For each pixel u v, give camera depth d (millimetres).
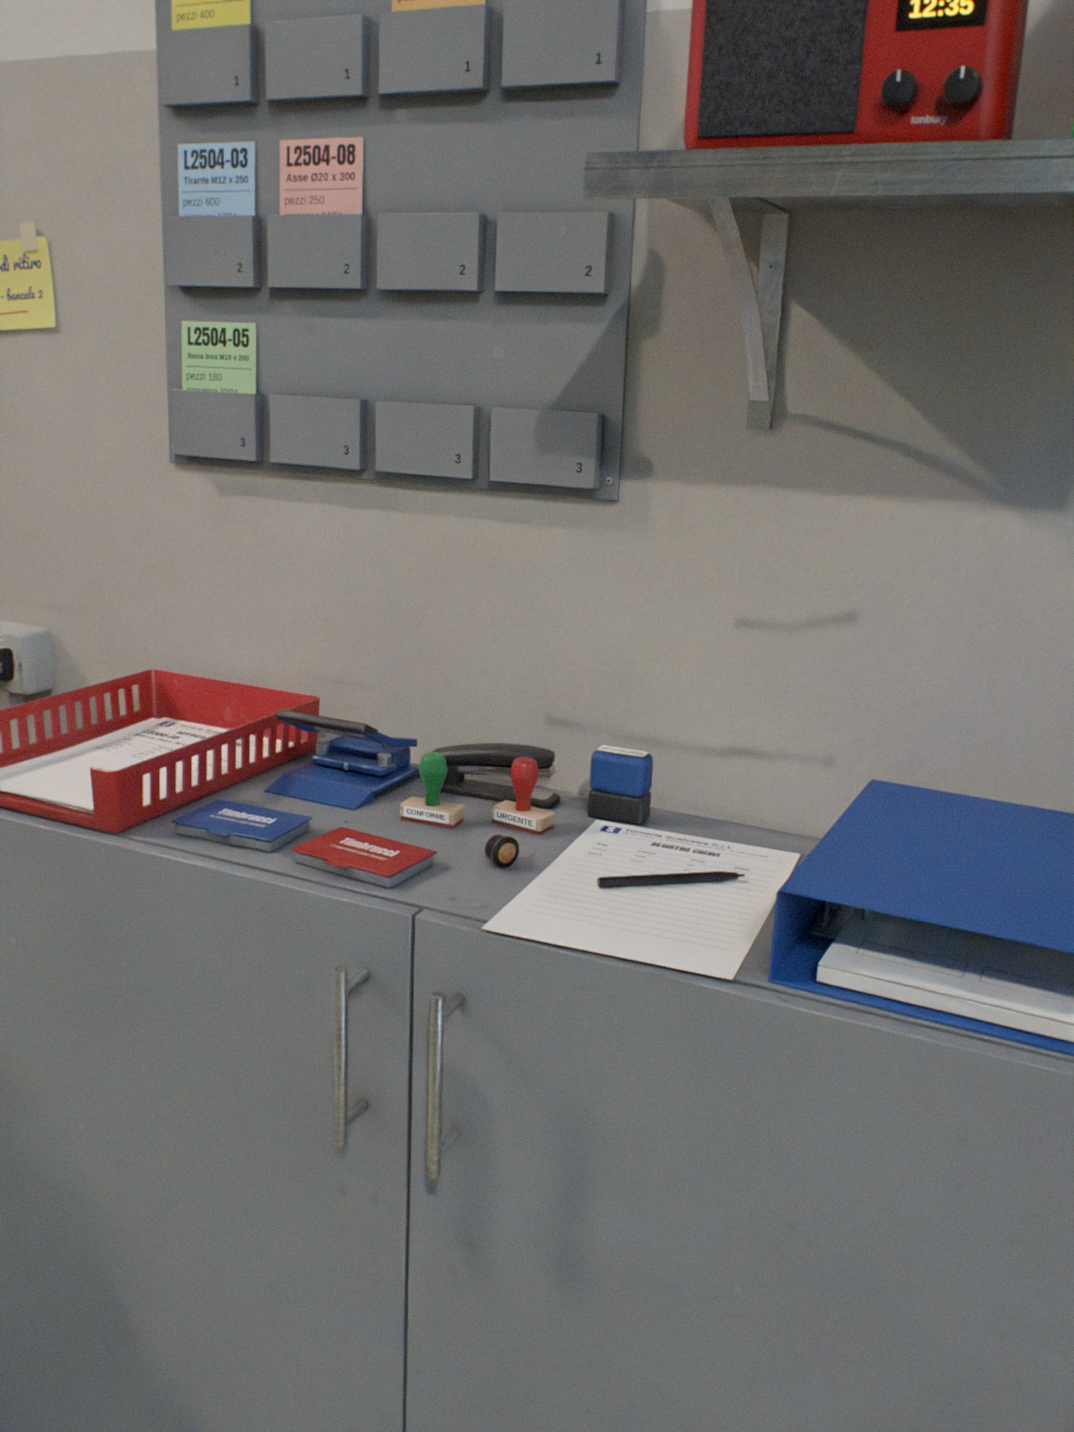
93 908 1258
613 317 1288
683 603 1329
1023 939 906
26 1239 1414
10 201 1587
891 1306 985
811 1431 1039
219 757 1367
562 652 1400
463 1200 1140
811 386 1228
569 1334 1122
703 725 1349
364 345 1414
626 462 1322
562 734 1422
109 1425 1422
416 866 1175
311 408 1441
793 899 1026
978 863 1046
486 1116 1110
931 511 1206
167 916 1219
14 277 1608
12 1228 1420
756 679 1314
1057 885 1007
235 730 1384
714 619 1319
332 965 1146
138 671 1663
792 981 996
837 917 1112
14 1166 1395
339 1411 1264
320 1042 1171
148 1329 1359
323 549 1502
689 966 1016
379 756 1407
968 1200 940
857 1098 959
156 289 1523
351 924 1127
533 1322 1137
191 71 1413
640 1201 1061
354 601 1500
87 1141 1336
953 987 961
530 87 1266
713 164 959
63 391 1616
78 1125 1337
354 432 1424
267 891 1159
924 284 1166
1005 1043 923
